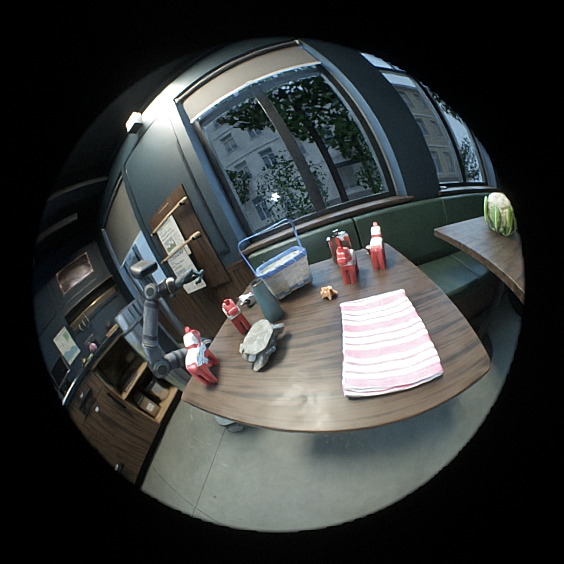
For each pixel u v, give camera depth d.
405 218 0.637
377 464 0.263
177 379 0.562
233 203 1.050
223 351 0.411
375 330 0.251
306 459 0.450
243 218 1.101
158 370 0.420
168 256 1.122
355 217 0.755
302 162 0.815
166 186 0.888
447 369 0.112
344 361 0.229
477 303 0.390
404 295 0.263
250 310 0.559
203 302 1.452
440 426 0.212
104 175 0.744
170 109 0.471
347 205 0.906
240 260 1.120
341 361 0.246
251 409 0.225
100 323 1.443
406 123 0.349
